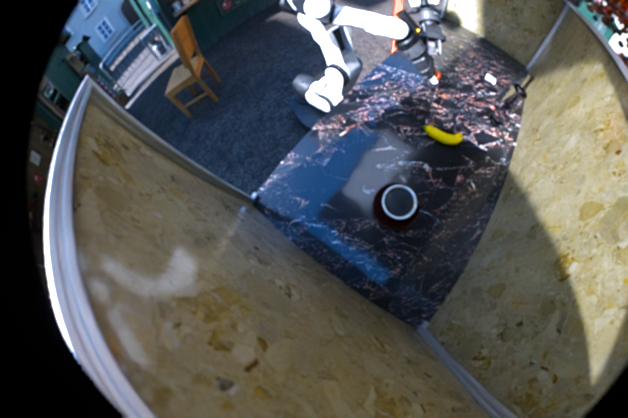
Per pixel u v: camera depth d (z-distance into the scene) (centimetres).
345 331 24.7
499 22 81.8
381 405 10.5
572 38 35.1
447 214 64.8
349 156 72.0
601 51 17.3
